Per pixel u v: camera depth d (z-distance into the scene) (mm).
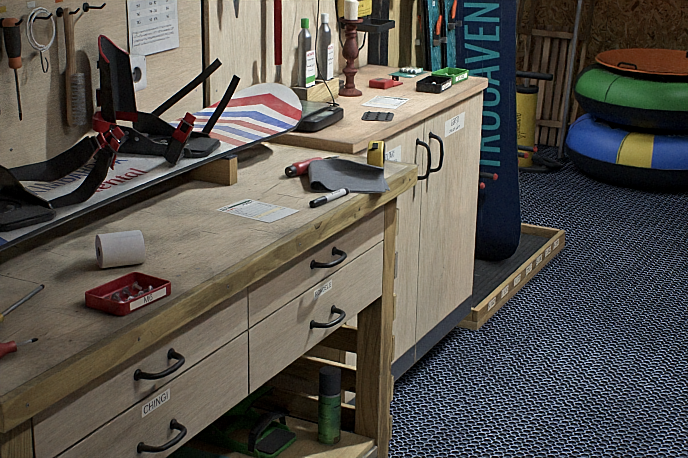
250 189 2749
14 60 2495
